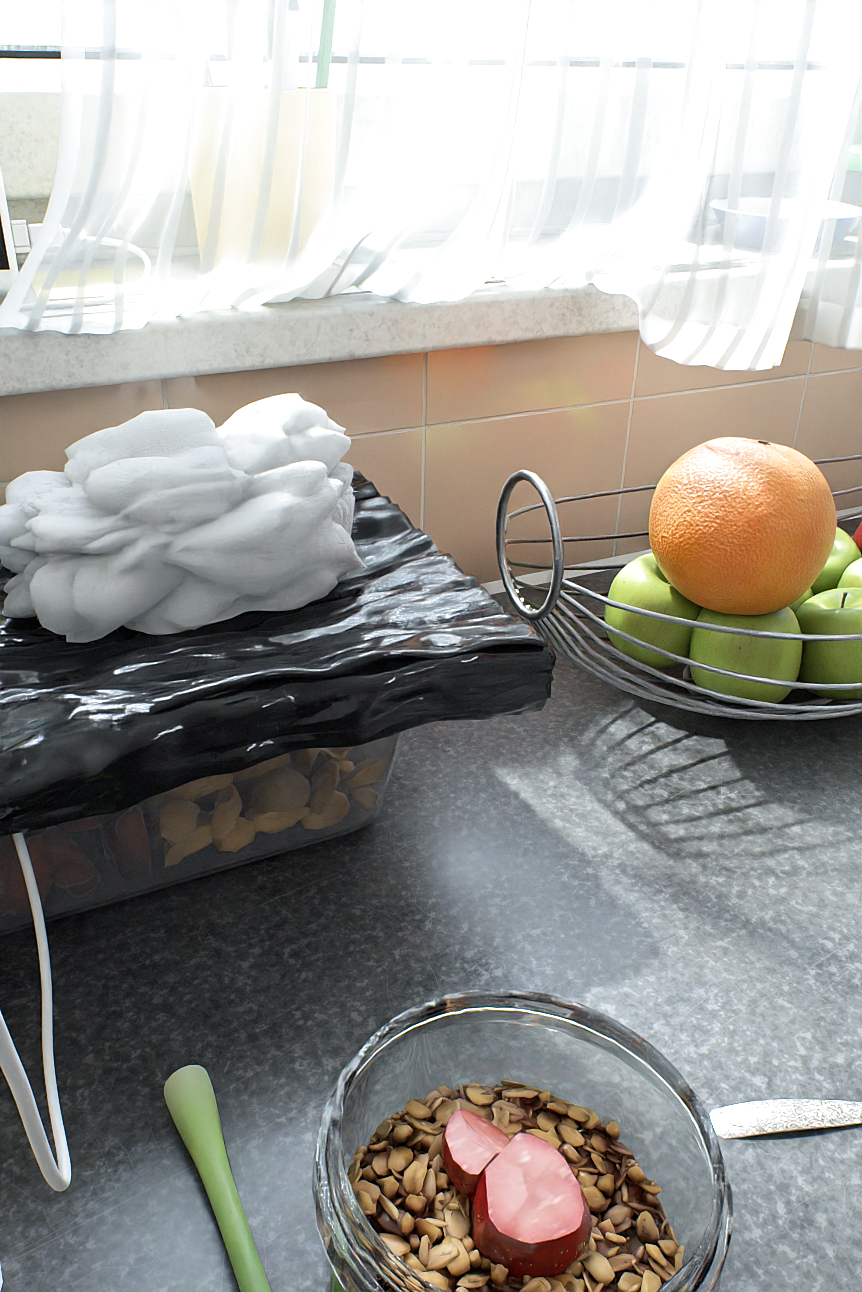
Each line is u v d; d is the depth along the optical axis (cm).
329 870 46.9
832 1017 40.4
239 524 41.9
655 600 56.4
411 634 41.9
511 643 41.8
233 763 37.4
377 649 40.0
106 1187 33.8
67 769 34.4
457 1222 24.4
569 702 59.3
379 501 53.3
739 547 50.0
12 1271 31.5
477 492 67.2
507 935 43.7
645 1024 39.9
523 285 61.0
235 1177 34.2
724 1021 40.1
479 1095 27.5
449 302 58.0
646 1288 23.4
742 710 56.0
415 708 40.1
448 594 45.9
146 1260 31.8
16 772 34.0
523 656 42.3
